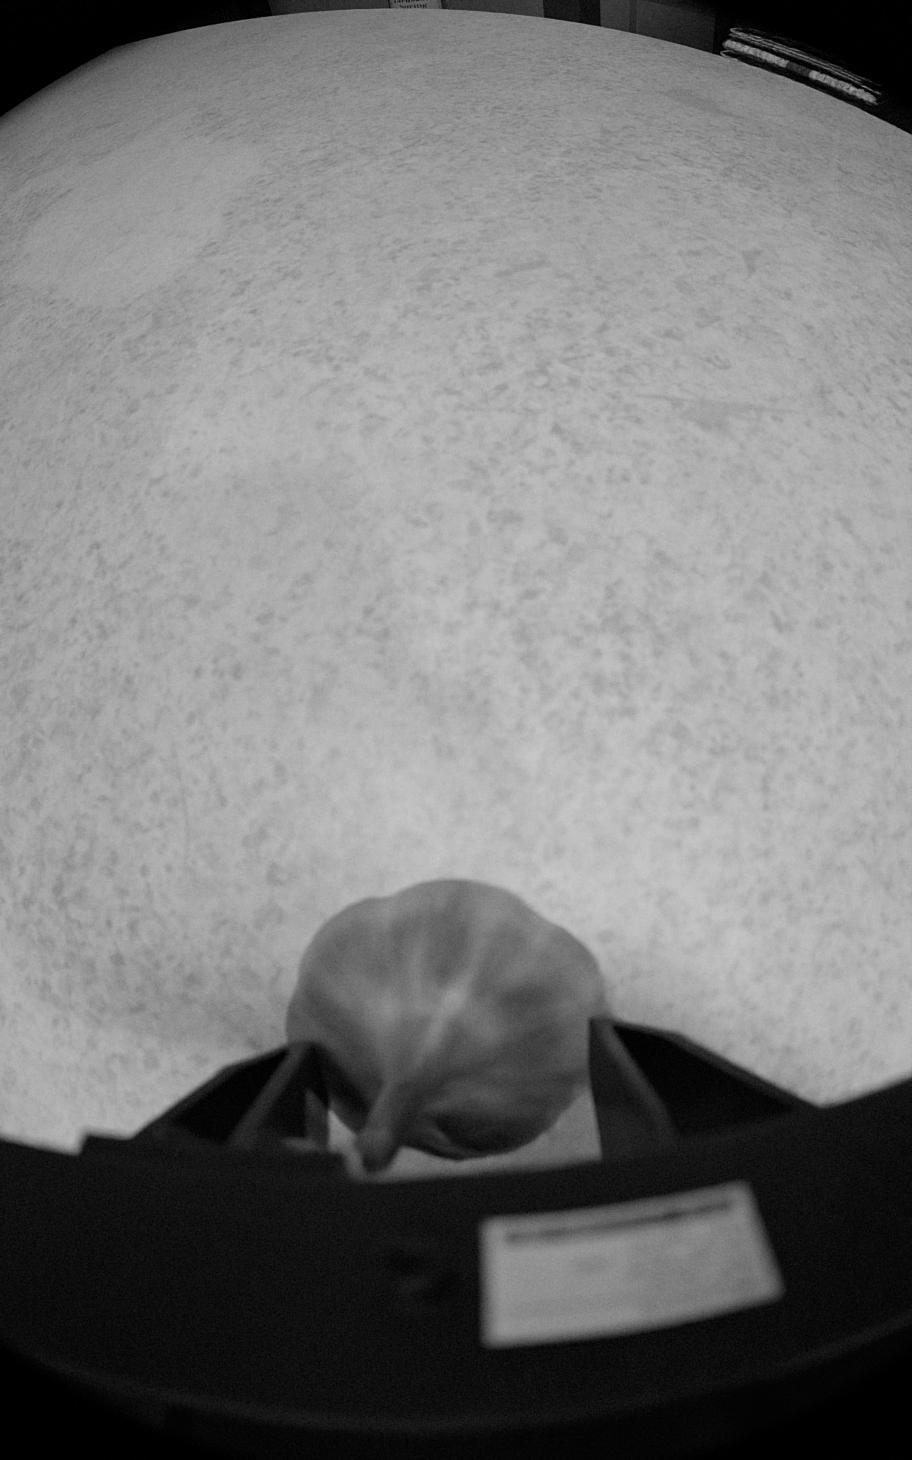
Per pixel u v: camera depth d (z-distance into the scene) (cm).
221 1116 8.9
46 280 23.2
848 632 15.5
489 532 17.0
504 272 19.6
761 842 14.6
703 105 23.3
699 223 19.9
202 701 16.6
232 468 18.4
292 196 22.4
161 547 17.9
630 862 14.8
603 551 16.6
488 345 18.7
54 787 16.4
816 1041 13.2
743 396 17.6
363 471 17.9
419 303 19.5
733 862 14.5
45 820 16.2
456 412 18.1
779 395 17.5
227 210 22.7
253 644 16.8
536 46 26.9
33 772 16.6
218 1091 8.9
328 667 16.5
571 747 15.5
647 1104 7.0
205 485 18.3
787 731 15.1
